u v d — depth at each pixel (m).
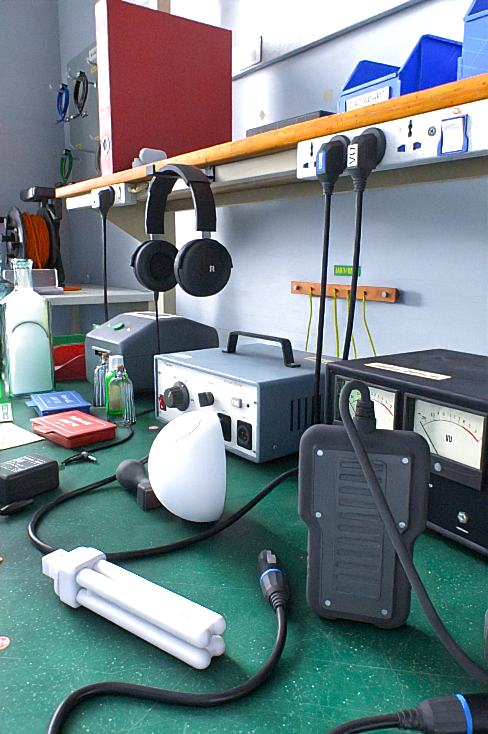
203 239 0.784
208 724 0.304
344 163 0.601
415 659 0.353
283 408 0.657
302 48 1.150
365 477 0.363
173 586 0.430
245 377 0.658
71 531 0.514
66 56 2.208
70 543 0.492
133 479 0.585
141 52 1.135
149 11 1.132
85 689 0.320
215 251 0.785
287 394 0.657
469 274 0.915
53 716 0.302
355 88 0.641
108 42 1.095
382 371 0.542
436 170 0.813
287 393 0.657
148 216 0.893
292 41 1.162
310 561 0.385
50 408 0.849
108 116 1.125
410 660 0.352
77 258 2.337
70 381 1.107
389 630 0.380
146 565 0.458
